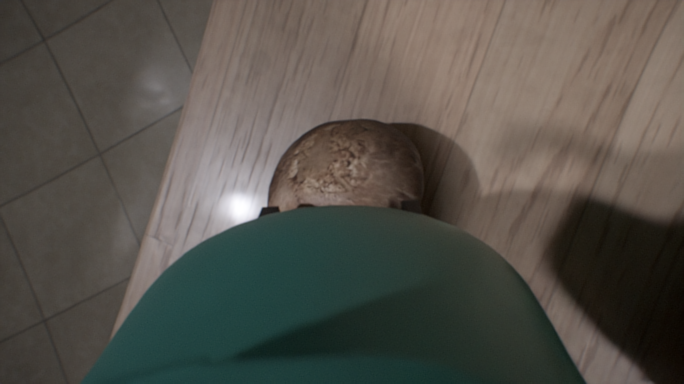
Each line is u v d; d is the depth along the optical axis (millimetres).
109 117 1242
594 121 137
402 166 120
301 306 55
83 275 1264
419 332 52
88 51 1254
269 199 133
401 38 150
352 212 77
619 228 135
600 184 136
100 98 1248
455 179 146
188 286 66
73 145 1269
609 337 136
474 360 50
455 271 65
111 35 1237
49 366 1285
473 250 74
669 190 132
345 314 54
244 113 164
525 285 76
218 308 58
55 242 1283
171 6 1195
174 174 170
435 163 147
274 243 69
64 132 1274
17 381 1305
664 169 133
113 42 1236
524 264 141
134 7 1220
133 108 1225
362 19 153
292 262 64
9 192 1314
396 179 118
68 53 1268
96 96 1250
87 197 1260
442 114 147
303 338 50
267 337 51
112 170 1242
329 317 53
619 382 136
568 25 138
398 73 150
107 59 1241
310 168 125
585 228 137
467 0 145
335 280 59
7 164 1315
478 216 144
